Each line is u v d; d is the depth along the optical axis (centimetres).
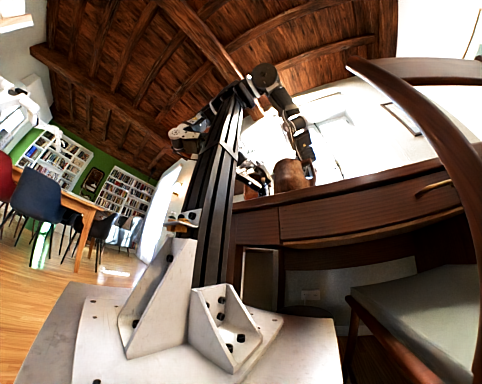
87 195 188.8
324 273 60.3
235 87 36.0
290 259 71.6
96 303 6.8
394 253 34.7
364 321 10.6
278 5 46.9
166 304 7.8
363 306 14.3
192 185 19.9
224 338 8.5
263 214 30.4
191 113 209.6
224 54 95.9
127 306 7.6
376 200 15.8
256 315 15.0
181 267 10.4
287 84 148.2
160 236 208.3
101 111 160.3
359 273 47.2
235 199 134.4
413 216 9.9
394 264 35.1
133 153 307.1
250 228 30.8
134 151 300.9
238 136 28.7
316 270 64.1
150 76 123.0
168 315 7.4
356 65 7.9
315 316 36.8
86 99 113.5
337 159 103.4
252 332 9.2
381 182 15.3
